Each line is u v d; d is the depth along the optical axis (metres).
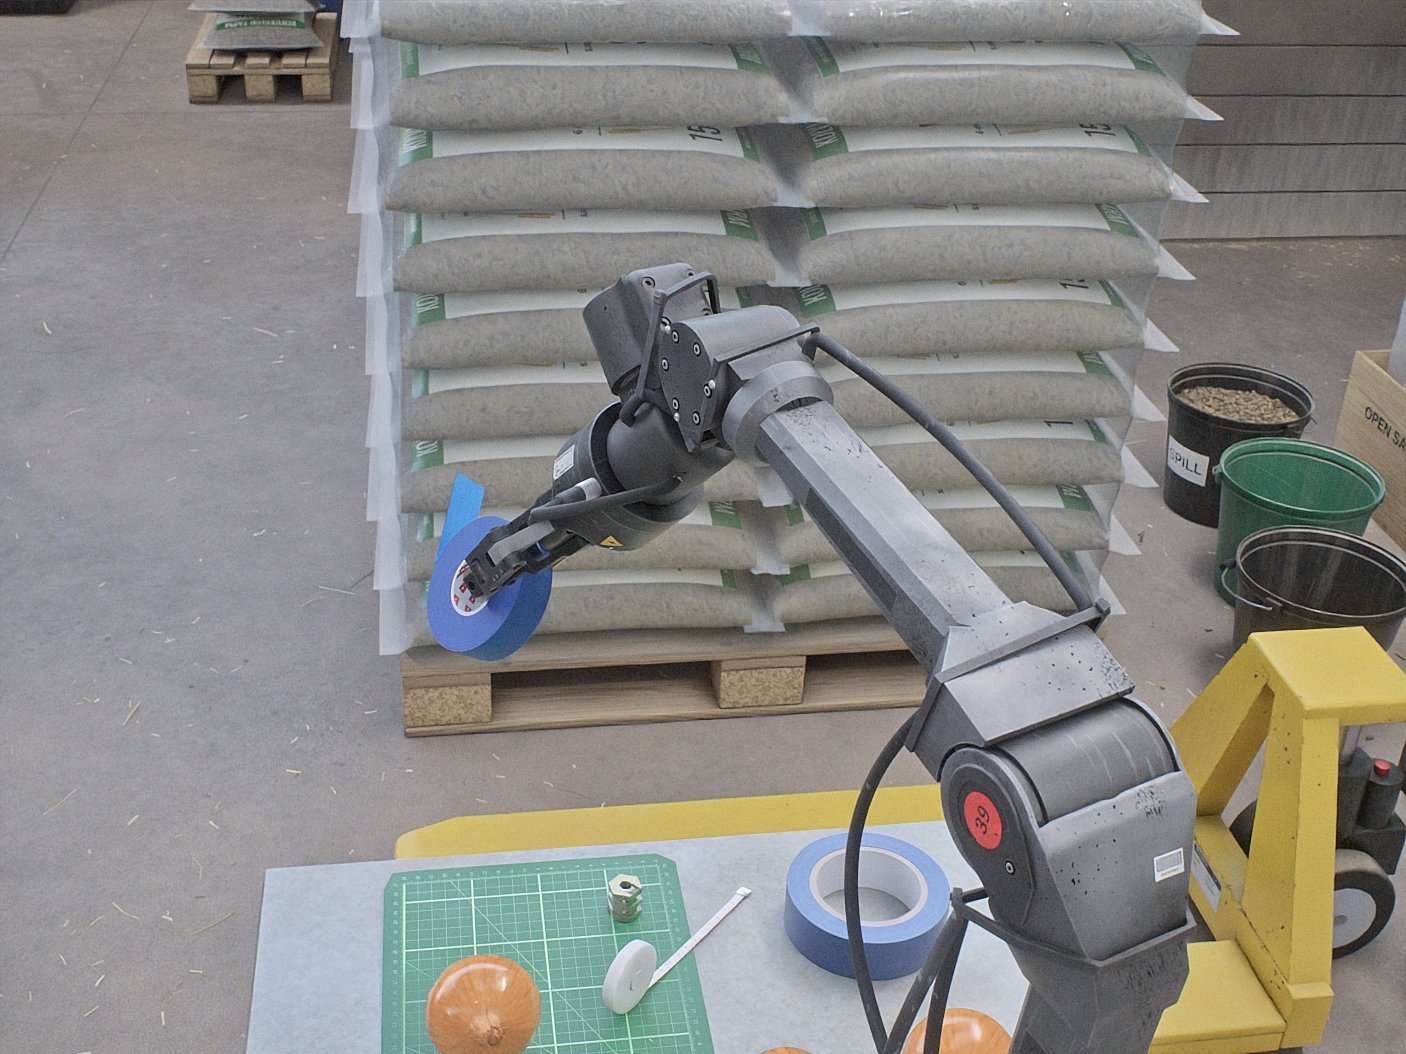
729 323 0.818
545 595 1.040
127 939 2.363
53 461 3.594
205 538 3.335
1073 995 0.669
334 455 3.664
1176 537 3.479
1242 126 4.877
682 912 1.239
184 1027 2.225
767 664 2.827
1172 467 3.534
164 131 5.675
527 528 0.950
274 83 6.025
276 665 2.962
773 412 0.792
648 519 0.916
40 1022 2.223
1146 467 3.752
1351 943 2.389
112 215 4.939
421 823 2.605
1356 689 2.201
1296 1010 2.177
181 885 2.463
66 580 3.181
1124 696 0.702
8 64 6.353
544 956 1.195
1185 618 3.205
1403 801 2.738
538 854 1.294
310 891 1.248
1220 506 3.229
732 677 2.829
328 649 3.012
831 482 0.760
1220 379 3.619
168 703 2.853
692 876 1.278
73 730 2.778
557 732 2.822
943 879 1.231
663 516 0.923
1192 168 4.919
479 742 2.790
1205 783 2.425
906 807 2.548
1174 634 3.154
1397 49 4.831
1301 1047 2.264
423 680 2.739
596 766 2.745
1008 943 0.670
